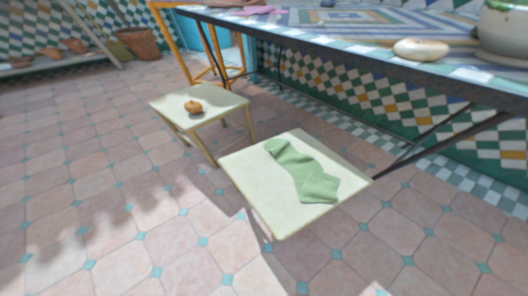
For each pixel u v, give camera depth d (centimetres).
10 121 127.8
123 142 111.3
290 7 70.4
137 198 84.1
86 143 111.0
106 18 181.3
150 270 64.0
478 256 66.2
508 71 26.8
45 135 116.7
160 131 118.5
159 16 101.5
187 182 90.2
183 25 206.0
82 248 69.3
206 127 121.0
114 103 143.7
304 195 41.6
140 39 183.2
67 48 181.7
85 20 174.2
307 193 41.5
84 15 171.4
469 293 58.8
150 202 82.6
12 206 81.8
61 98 150.0
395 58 30.8
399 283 60.8
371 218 76.7
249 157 50.8
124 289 60.3
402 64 29.1
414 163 97.5
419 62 29.4
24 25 156.0
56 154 104.6
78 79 175.5
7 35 154.9
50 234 73.1
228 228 74.1
